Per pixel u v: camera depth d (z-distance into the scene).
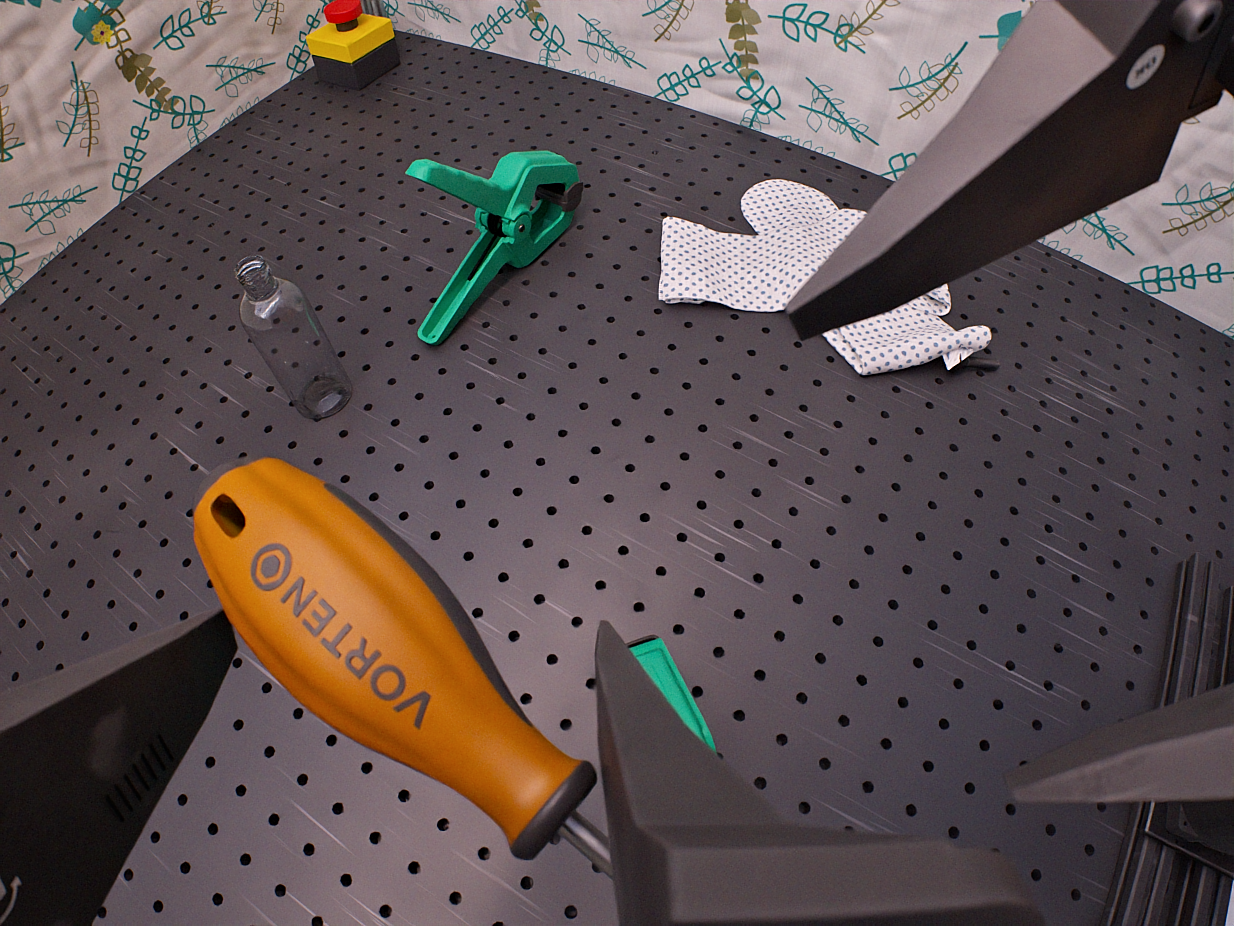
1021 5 0.404
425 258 0.515
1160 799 0.061
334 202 0.554
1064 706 0.343
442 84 0.655
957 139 0.083
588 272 0.506
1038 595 0.376
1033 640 0.362
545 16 0.621
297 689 0.106
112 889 0.288
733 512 0.404
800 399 0.447
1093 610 0.371
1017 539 0.395
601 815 0.318
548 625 0.368
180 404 0.444
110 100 0.509
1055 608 0.372
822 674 0.354
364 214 0.549
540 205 0.517
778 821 0.066
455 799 0.321
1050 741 0.333
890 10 0.459
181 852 0.300
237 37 0.588
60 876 0.079
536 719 0.342
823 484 0.414
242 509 0.112
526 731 0.107
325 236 0.531
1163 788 0.061
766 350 0.468
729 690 0.350
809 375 0.457
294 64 0.666
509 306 0.488
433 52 0.694
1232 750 0.058
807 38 0.513
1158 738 0.064
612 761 0.087
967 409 0.445
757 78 0.566
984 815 0.315
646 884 0.059
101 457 0.421
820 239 0.510
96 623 0.361
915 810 0.319
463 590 0.377
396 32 0.725
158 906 0.290
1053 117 0.077
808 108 0.564
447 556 0.388
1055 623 0.367
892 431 0.435
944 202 0.084
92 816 0.086
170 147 0.589
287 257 0.519
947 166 0.084
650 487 0.412
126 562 0.382
